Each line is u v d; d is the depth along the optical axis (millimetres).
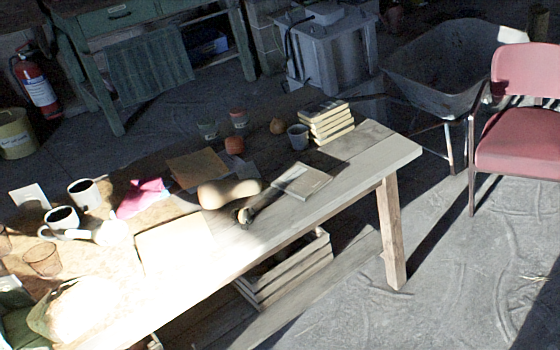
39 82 3703
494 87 2931
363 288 2683
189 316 2317
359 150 2256
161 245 1842
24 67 3629
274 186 2077
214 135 2277
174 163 2139
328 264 2516
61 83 3950
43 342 1570
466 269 2755
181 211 1988
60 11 3331
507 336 2441
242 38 4221
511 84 2973
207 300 2381
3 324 1623
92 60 3537
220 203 1961
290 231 1911
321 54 3056
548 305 2566
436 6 5574
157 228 1911
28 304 1664
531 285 2662
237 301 2370
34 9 3460
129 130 3903
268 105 2571
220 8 4531
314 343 2449
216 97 4236
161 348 2026
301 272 2471
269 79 4443
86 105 4101
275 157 2238
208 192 1935
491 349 2392
